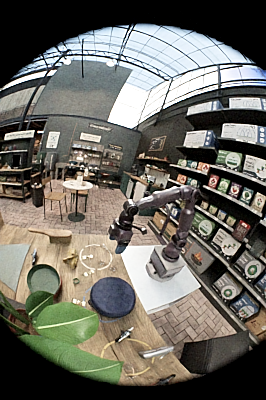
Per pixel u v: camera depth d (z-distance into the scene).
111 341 0.118
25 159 1.203
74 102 2.601
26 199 1.617
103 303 0.221
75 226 1.675
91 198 3.040
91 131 3.725
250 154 0.852
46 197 1.357
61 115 2.681
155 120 3.780
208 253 1.200
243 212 1.050
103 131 3.961
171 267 0.530
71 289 0.262
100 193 3.692
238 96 0.640
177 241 0.539
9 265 0.137
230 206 1.260
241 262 0.746
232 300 0.644
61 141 3.292
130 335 0.158
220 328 0.356
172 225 1.996
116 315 0.197
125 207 0.348
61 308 0.080
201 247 1.315
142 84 4.233
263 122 0.407
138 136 4.742
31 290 0.130
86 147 3.986
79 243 0.513
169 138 2.776
